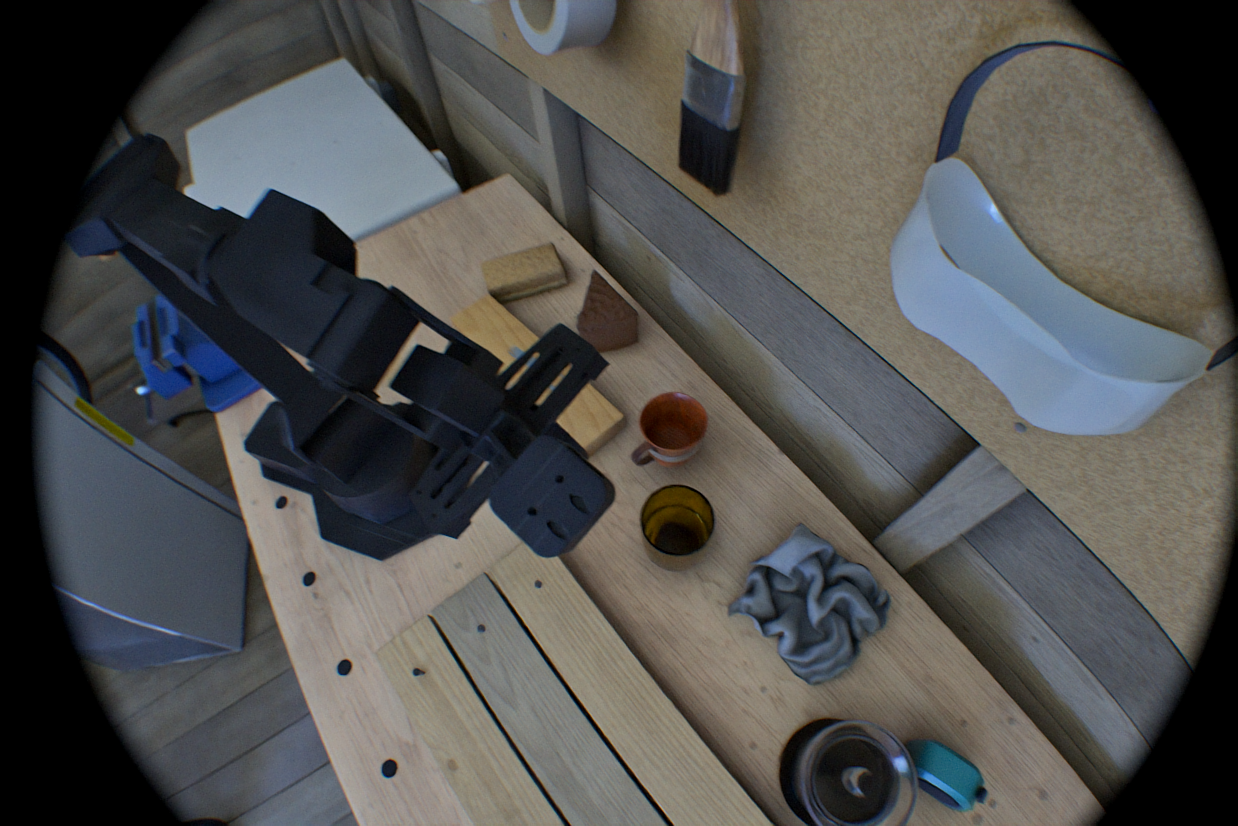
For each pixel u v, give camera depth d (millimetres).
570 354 322
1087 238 235
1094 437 286
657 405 628
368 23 1486
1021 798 455
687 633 557
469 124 1189
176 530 1248
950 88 253
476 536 618
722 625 560
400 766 496
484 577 556
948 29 234
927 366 375
